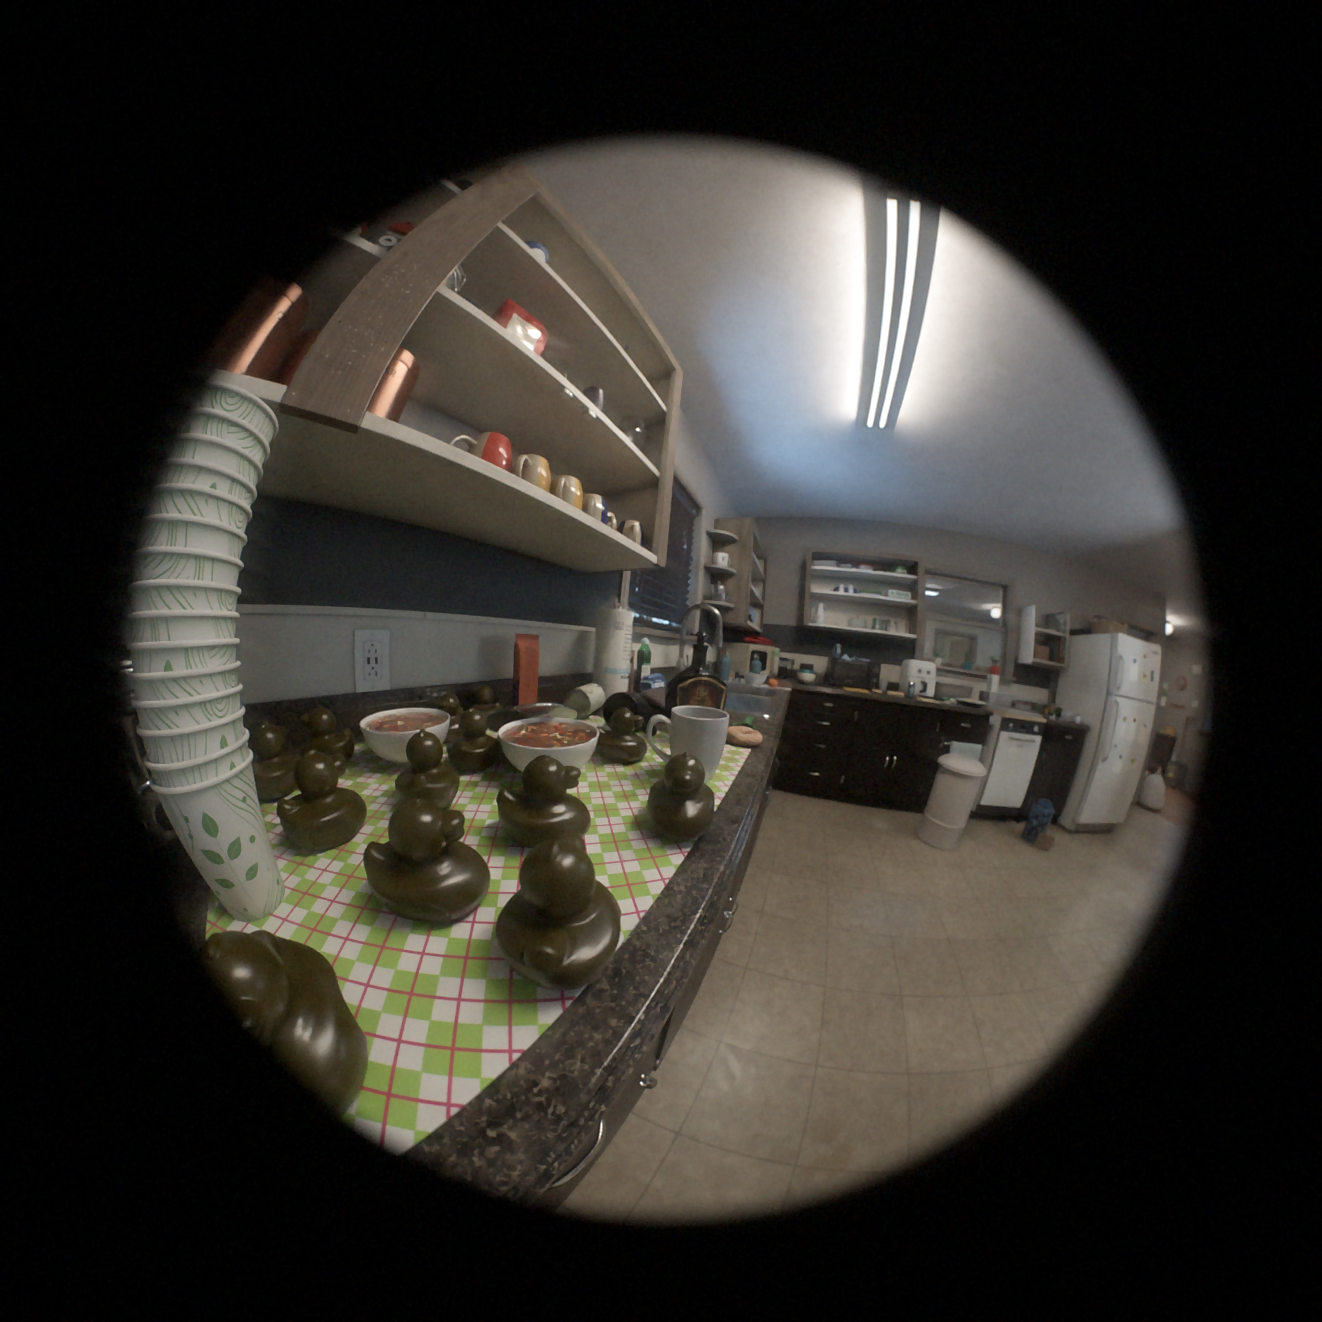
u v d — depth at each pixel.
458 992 0.083
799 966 0.718
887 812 1.783
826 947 0.782
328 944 0.066
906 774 1.713
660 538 0.728
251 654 0.179
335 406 0.102
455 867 0.142
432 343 0.195
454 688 0.542
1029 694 1.533
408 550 0.410
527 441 0.520
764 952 0.803
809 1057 0.369
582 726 0.434
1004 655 1.689
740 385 1.037
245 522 0.054
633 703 0.682
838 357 0.711
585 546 0.609
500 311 0.215
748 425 1.348
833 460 1.494
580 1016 0.092
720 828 0.298
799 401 1.062
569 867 0.124
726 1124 0.210
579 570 0.841
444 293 0.121
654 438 0.737
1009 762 1.276
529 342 0.281
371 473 0.216
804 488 1.941
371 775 0.266
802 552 2.489
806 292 0.445
